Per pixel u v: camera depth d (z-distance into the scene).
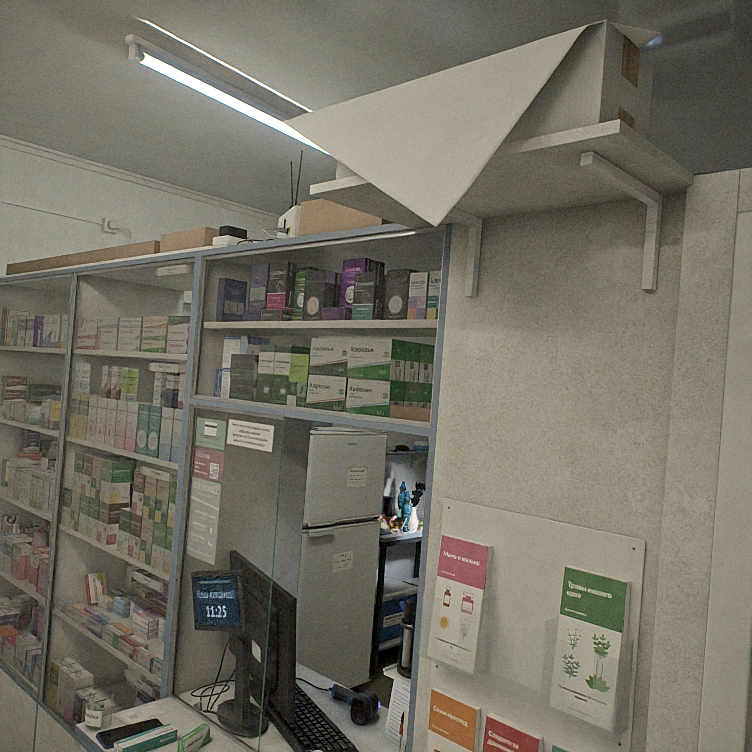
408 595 4.637
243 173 3.406
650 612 1.006
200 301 1.885
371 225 1.473
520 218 1.197
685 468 0.956
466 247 1.272
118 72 2.343
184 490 1.878
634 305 1.050
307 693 1.958
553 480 1.124
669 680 0.953
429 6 1.792
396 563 5.191
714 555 0.917
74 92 2.547
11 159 3.149
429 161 0.937
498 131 0.874
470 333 1.254
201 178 3.551
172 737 1.645
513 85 0.888
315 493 3.701
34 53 2.247
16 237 3.180
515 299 1.194
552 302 1.145
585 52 0.857
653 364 1.025
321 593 3.768
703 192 0.961
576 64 0.865
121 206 3.530
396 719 1.731
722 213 0.943
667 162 0.906
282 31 1.980
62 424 2.437
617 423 1.057
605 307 1.081
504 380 1.199
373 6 1.812
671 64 1.996
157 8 1.907
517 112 0.864
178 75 2.204
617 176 0.920
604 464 1.067
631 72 0.896
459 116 0.934
